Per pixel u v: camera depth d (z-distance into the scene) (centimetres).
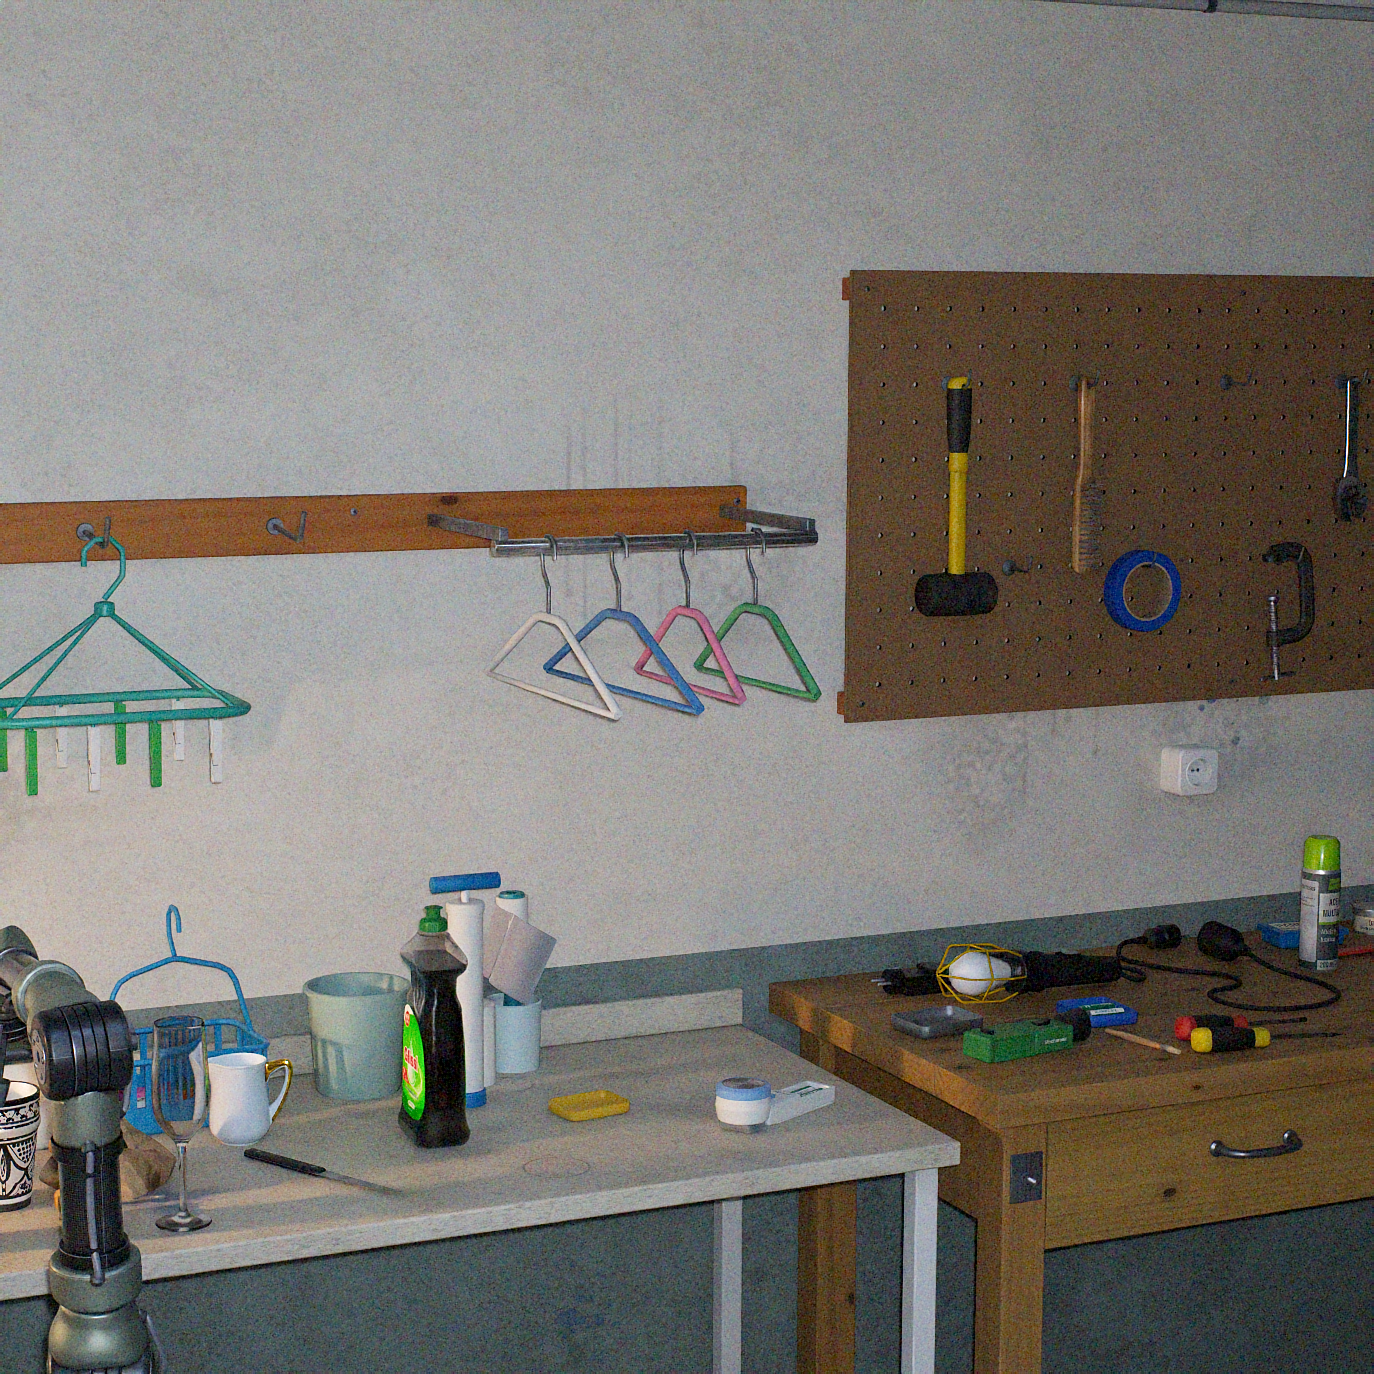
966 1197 338.6
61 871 330.0
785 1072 346.3
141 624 330.4
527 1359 364.2
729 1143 316.6
